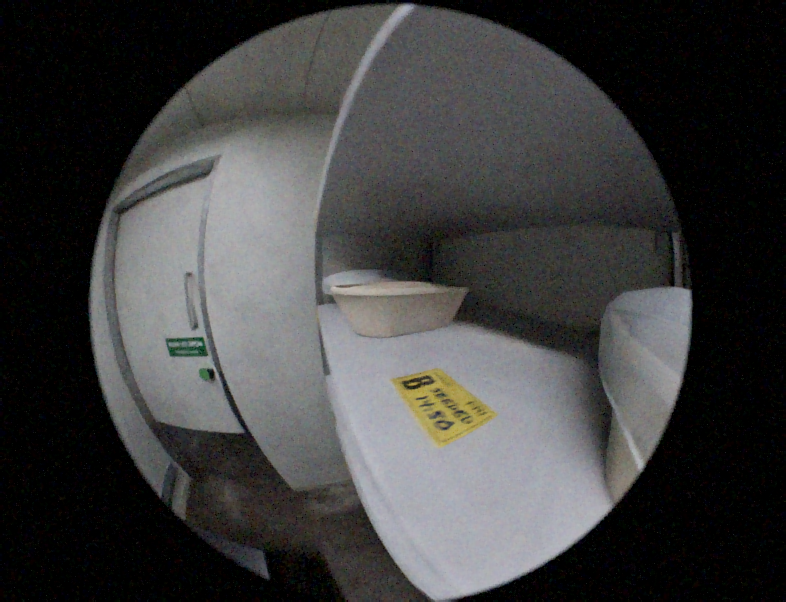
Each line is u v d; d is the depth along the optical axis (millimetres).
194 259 442
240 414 533
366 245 692
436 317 311
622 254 145
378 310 256
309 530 392
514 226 370
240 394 534
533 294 393
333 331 317
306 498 649
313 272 620
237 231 460
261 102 268
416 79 52
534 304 392
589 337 215
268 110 335
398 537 112
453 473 67
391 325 275
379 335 284
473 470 66
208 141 256
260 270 529
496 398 128
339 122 100
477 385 151
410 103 78
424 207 328
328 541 342
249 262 505
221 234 430
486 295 547
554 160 95
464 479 61
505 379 154
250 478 615
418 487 60
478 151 130
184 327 447
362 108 84
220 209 403
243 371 538
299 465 692
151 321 320
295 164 498
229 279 477
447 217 382
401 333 295
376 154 155
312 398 688
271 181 475
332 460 784
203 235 387
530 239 378
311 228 586
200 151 255
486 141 111
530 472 50
